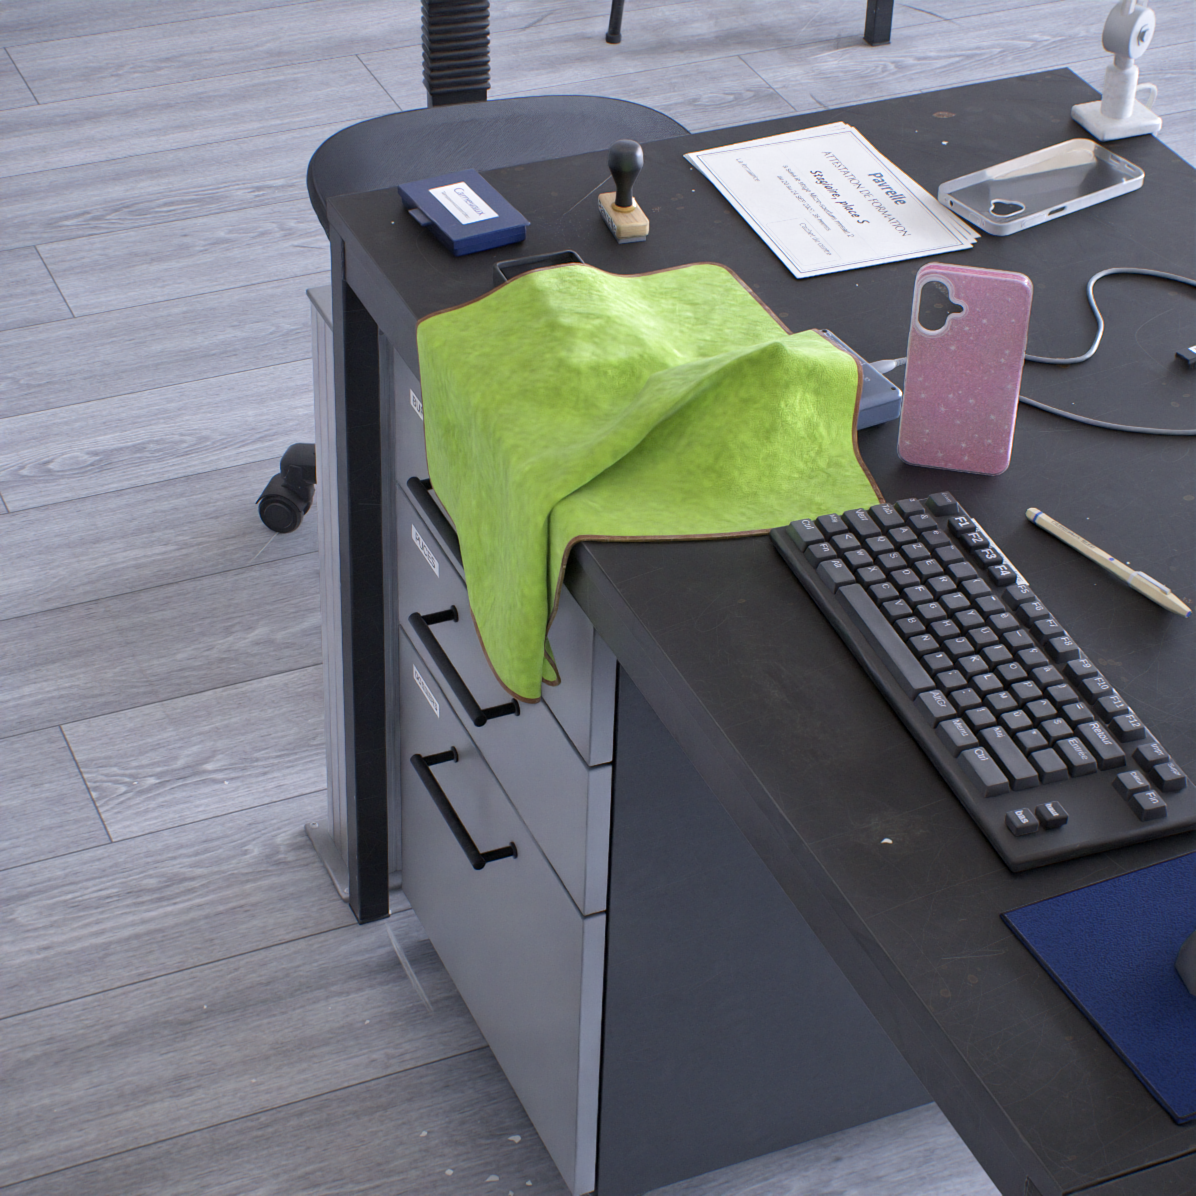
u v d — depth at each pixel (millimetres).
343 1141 2415
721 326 2074
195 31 4159
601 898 2123
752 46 4173
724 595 1808
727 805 1721
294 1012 2538
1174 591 1826
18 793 2769
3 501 3171
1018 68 4139
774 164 2281
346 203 2212
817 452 1927
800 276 2136
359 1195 2367
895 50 4176
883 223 2206
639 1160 2312
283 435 3296
